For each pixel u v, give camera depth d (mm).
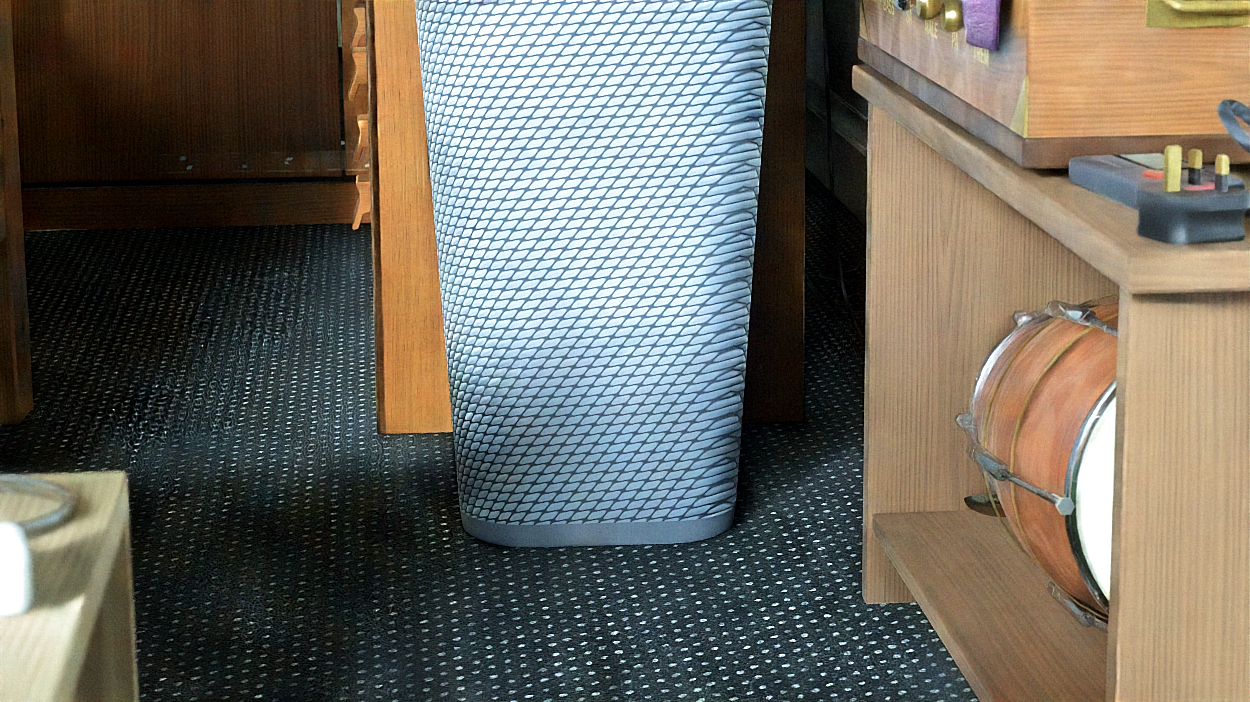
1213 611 1405
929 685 1959
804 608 2132
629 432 2268
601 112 2189
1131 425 1379
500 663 2012
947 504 2128
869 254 2082
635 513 2288
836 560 2255
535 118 2187
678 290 2236
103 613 958
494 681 1974
